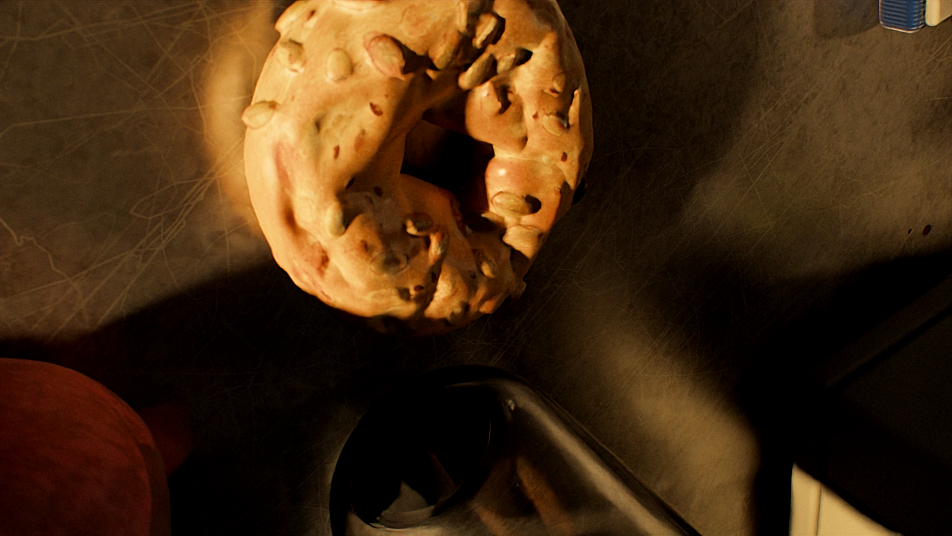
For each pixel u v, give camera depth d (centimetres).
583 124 19.8
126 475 14.6
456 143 21.3
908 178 33.5
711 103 25.6
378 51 15.8
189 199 18.2
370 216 17.6
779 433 37.1
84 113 16.3
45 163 16.4
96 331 18.4
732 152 27.1
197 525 22.2
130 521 14.4
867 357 32.9
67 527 13.3
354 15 16.2
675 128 25.2
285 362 21.4
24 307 17.3
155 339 19.2
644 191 25.7
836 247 32.9
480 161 20.8
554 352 26.7
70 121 16.3
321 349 21.8
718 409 33.5
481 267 20.0
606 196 24.9
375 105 16.3
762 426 36.0
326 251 17.5
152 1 16.1
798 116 28.1
